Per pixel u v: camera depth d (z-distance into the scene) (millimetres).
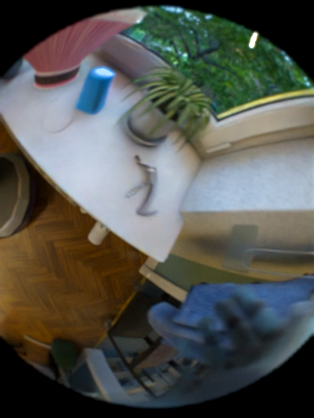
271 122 153
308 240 105
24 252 541
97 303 865
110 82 132
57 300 638
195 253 628
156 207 288
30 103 94
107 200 222
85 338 669
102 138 212
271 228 168
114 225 229
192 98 168
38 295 532
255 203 175
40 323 423
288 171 140
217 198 257
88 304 810
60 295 670
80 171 191
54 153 158
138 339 1061
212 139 308
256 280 453
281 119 126
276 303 74
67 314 655
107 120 215
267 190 167
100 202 214
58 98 136
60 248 750
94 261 912
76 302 746
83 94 136
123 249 1080
